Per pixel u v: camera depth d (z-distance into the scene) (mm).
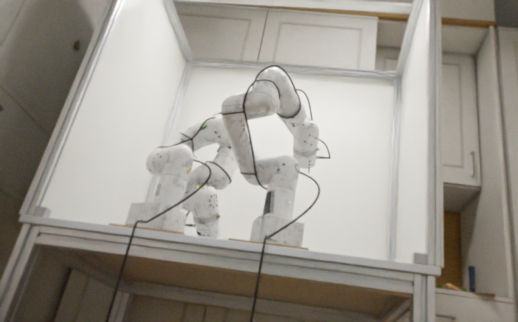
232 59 2389
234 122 1279
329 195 1936
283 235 1147
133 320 1832
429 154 1172
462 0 2528
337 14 2492
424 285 1049
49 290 1773
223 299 1733
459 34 2477
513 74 2272
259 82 1249
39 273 1695
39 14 1524
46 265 1734
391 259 1774
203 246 1120
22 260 1140
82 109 1417
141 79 1804
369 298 1398
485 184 2208
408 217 1557
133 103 1756
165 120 2092
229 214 1933
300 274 1071
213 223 1384
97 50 1415
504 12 2851
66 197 1380
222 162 1445
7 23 1382
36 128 1578
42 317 1748
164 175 1286
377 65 2598
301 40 2424
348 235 1853
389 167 1972
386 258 1791
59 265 1823
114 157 1650
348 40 2410
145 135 1894
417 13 1779
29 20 1478
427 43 1353
